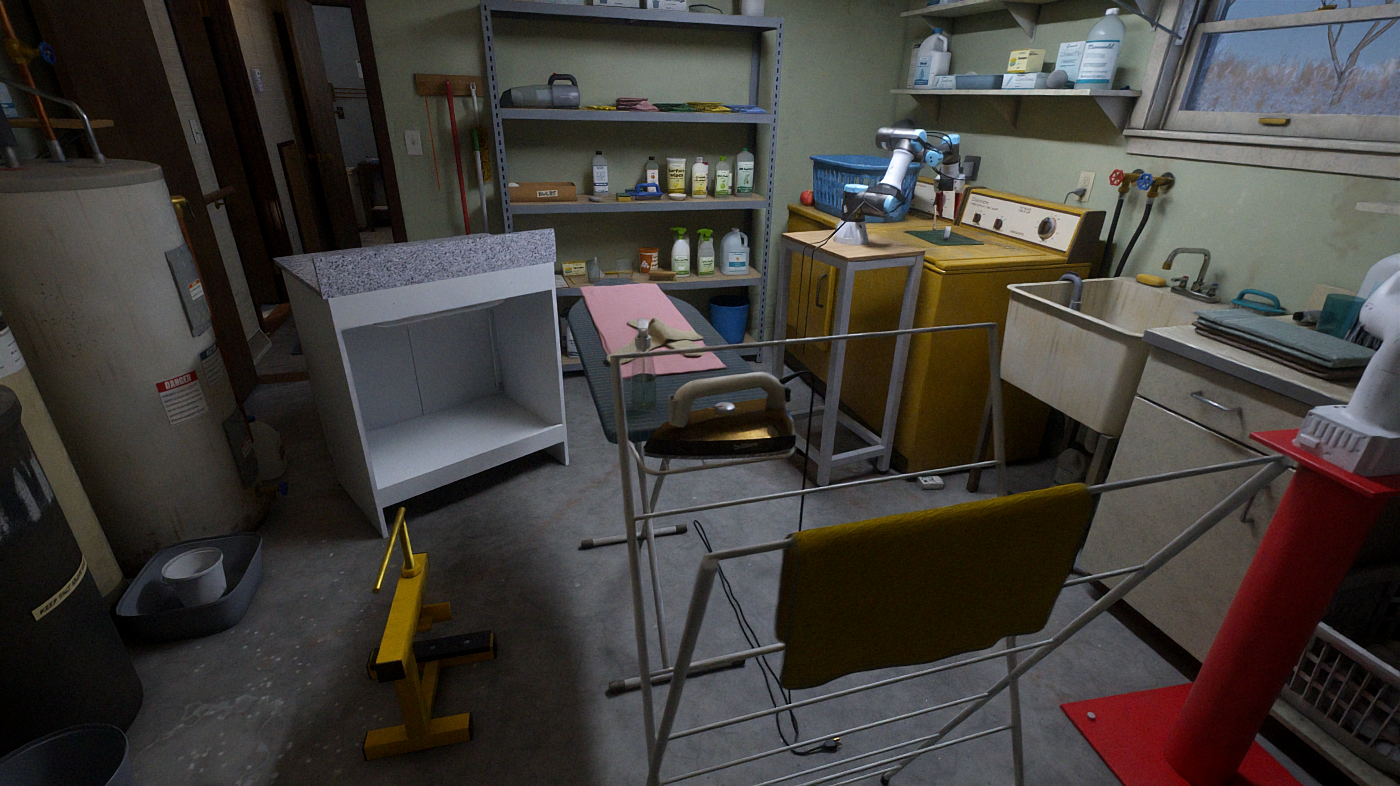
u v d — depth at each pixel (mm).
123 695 1584
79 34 2217
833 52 3598
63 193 1667
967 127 3263
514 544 2278
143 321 1865
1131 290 2386
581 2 2944
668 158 3492
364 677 1755
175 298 1942
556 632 1913
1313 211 1918
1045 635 1954
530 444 2599
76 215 1696
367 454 2152
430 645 1787
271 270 4578
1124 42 2424
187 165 2904
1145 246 2422
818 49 3568
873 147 3896
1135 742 1623
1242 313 1718
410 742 1548
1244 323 1636
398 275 2036
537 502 2512
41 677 1388
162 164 2674
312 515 2404
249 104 4184
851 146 3852
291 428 3003
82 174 1696
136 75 2561
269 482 2595
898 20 3630
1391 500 1638
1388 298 1165
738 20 3073
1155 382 1793
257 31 4483
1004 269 2397
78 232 1708
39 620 1371
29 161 1865
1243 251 2107
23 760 1295
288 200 4720
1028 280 2451
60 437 1866
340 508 2447
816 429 3124
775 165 3765
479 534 2324
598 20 3190
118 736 1327
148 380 1909
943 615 569
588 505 2502
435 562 2182
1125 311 2413
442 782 1496
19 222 1639
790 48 3522
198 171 3372
